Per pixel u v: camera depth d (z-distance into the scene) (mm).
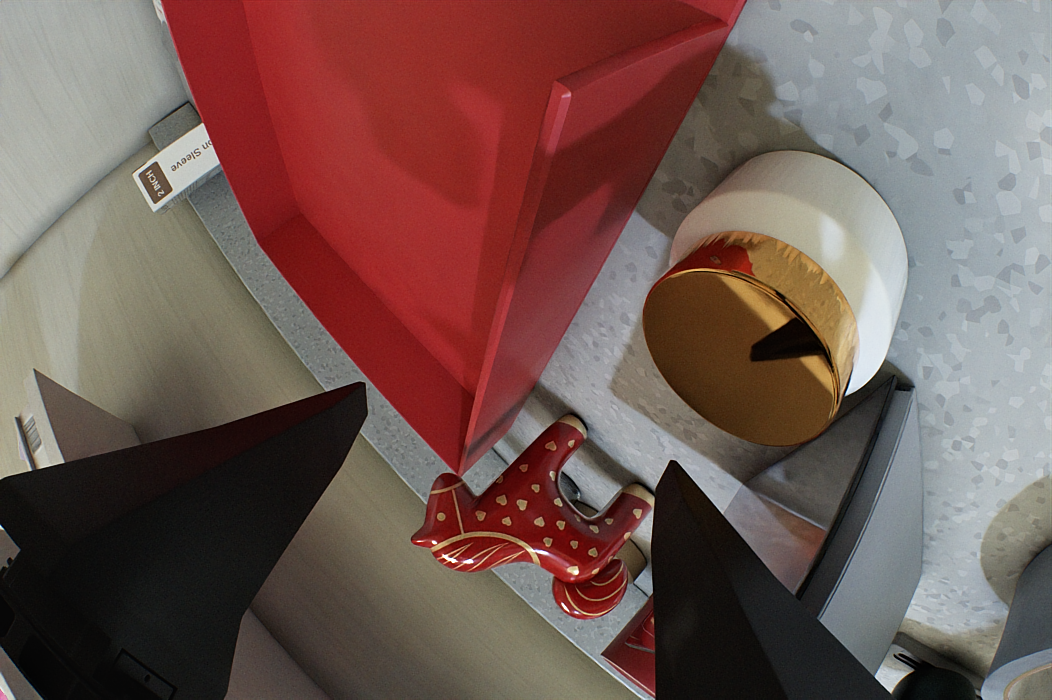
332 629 467
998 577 106
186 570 57
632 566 397
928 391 106
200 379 550
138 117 625
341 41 203
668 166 134
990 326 80
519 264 107
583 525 275
